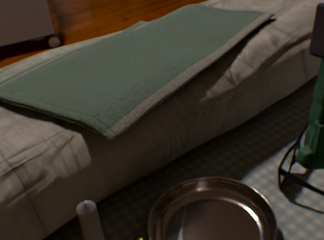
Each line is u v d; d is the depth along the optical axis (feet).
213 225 1.833
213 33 2.415
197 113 1.962
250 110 2.285
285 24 2.516
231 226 1.820
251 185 2.026
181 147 2.073
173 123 1.909
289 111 2.510
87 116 1.734
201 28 2.531
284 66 2.343
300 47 2.392
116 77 2.049
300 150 1.156
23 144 1.741
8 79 2.455
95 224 0.798
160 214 1.890
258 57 2.259
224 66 2.195
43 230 1.639
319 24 0.921
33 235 1.622
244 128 2.417
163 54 2.268
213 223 1.843
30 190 1.609
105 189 1.750
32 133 1.800
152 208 1.851
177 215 1.905
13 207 1.577
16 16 7.435
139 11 9.215
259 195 1.859
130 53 2.365
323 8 0.907
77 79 2.129
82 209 0.779
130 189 2.088
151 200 2.000
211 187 1.990
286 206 1.891
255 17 2.541
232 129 2.420
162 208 1.906
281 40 2.373
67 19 9.255
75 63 2.317
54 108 1.850
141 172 1.993
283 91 2.395
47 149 1.693
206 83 2.084
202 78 2.097
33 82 2.169
